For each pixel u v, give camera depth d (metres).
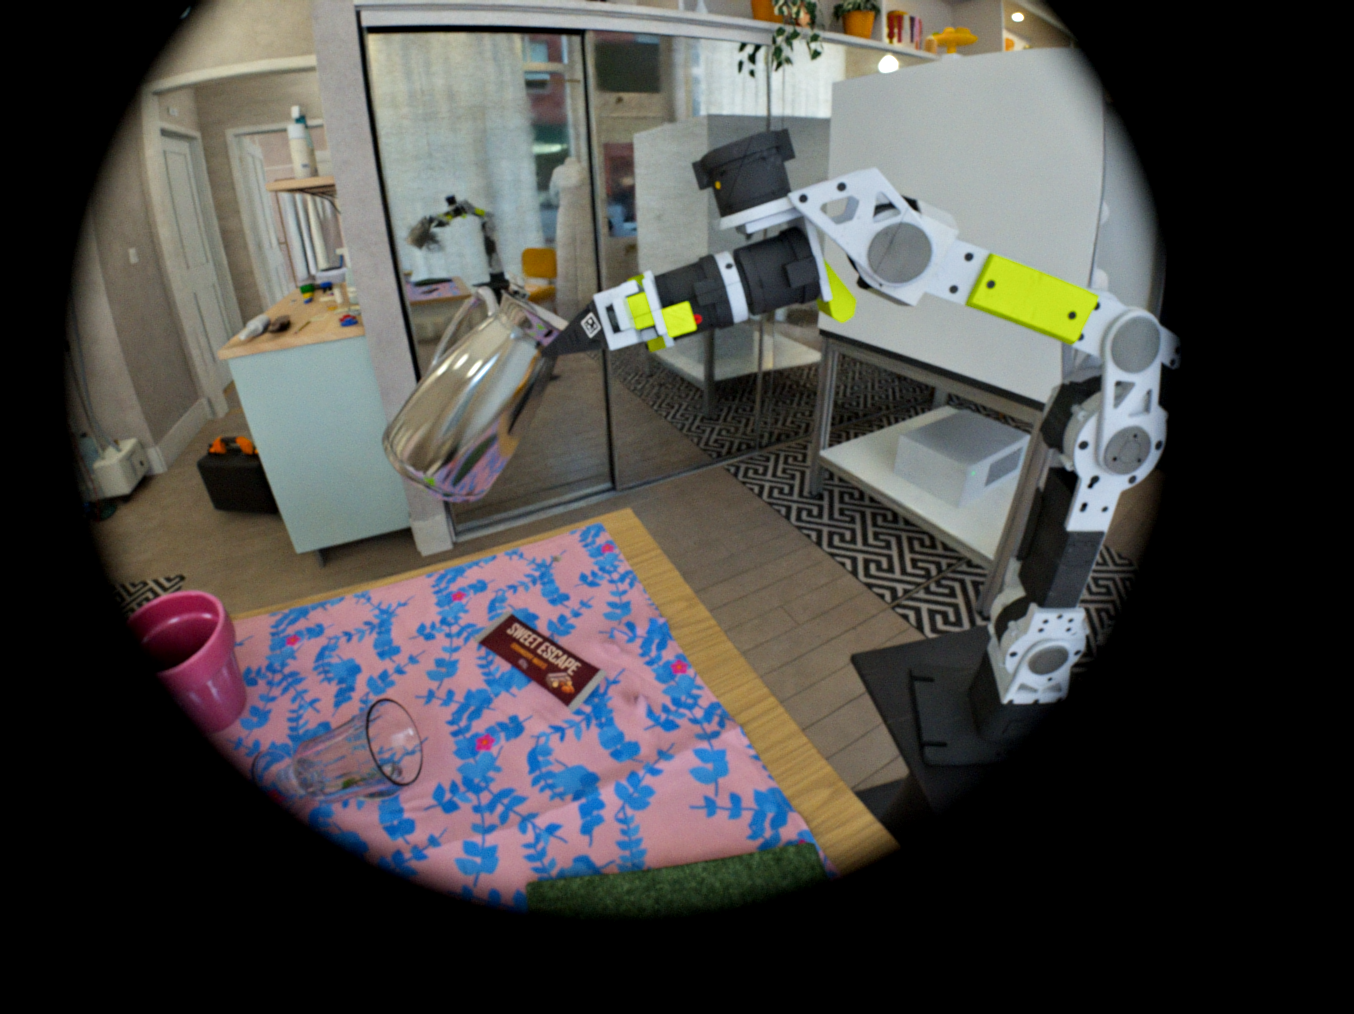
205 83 2.599
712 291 0.360
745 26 1.705
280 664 0.534
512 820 0.380
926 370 1.421
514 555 0.723
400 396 1.614
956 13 2.477
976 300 0.314
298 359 1.518
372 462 1.714
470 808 0.390
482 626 0.599
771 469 2.242
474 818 0.381
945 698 0.490
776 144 0.342
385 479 1.752
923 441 1.642
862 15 1.907
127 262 2.333
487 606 0.630
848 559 1.665
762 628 1.430
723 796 0.395
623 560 0.702
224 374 3.714
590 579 0.670
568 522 1.971
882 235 0.316
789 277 0.352
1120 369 0.290
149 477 2.377
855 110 1.455
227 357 1.418
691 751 0.432
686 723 0.467
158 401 2.511
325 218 7.879
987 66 1.056
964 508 1.521
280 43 2.652
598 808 0.389
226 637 0.443
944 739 0.444
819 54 1.750
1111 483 0.321
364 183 1.384
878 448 1.924
